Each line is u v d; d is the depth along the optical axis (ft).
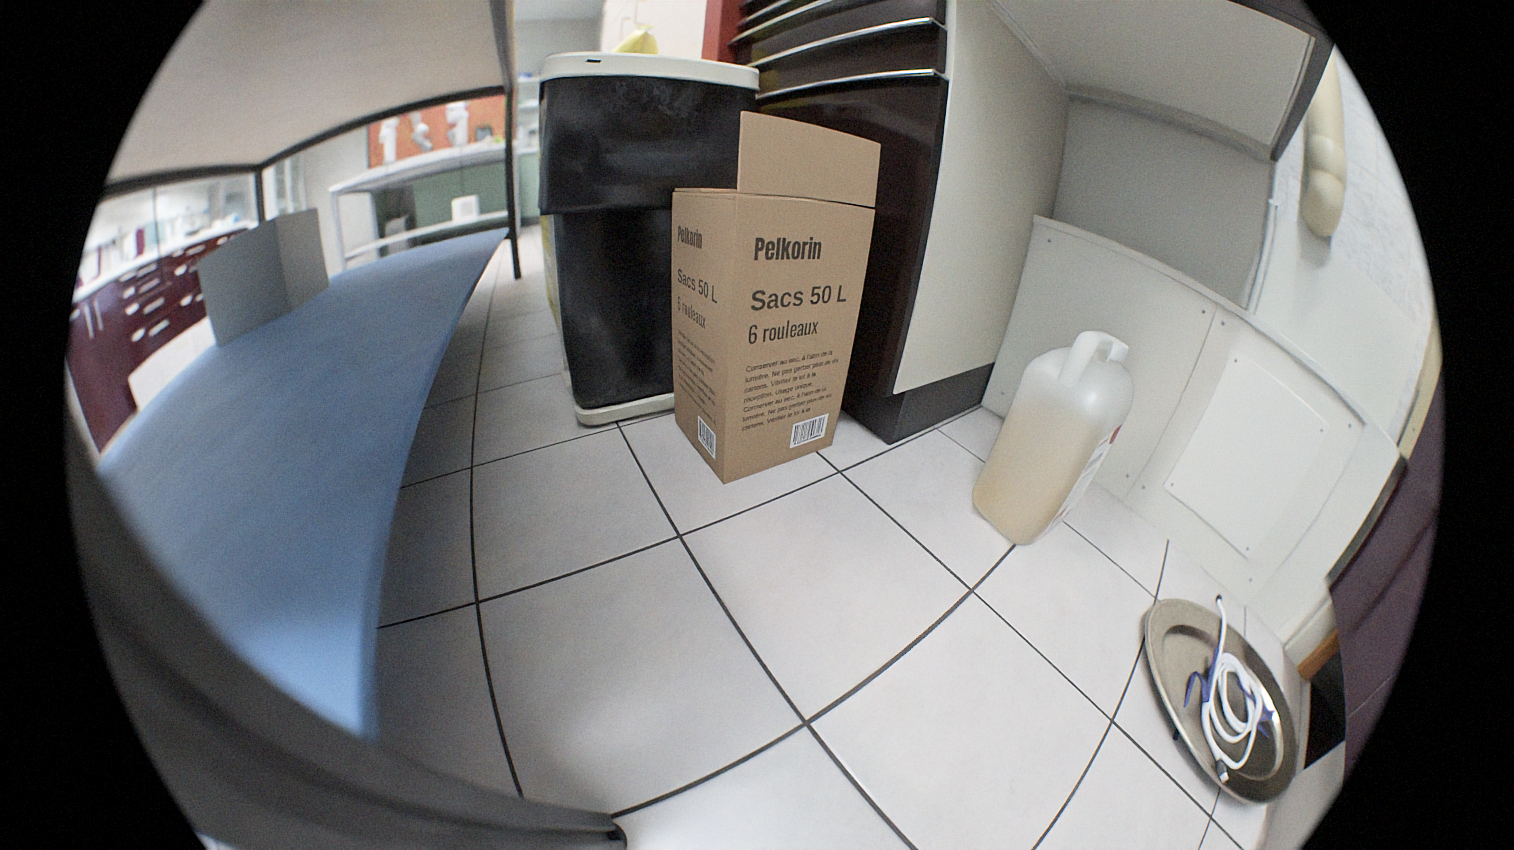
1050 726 0.769
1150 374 1.408
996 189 1.458
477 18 1.385
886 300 1.597
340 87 1.274
